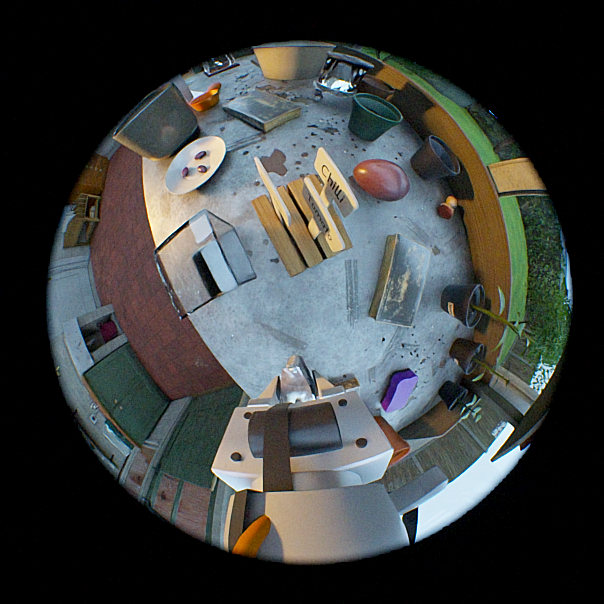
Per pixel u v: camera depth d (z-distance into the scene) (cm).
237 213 17.3
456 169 11.9
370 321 22.9
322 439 5.6
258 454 5.1
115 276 83.2
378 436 5.6
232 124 12.5
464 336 27.8
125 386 69.5
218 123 11.8
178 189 13.6
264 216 14.9
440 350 27.1
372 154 16.5
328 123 14.4
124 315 94.9
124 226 73.2
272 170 16.2
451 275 22.9
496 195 8.8
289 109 11.4
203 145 12.2
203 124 11.1
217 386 124.1
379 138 15.6
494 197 9.5
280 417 6.6
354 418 7.4
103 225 59.9
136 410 67.0
